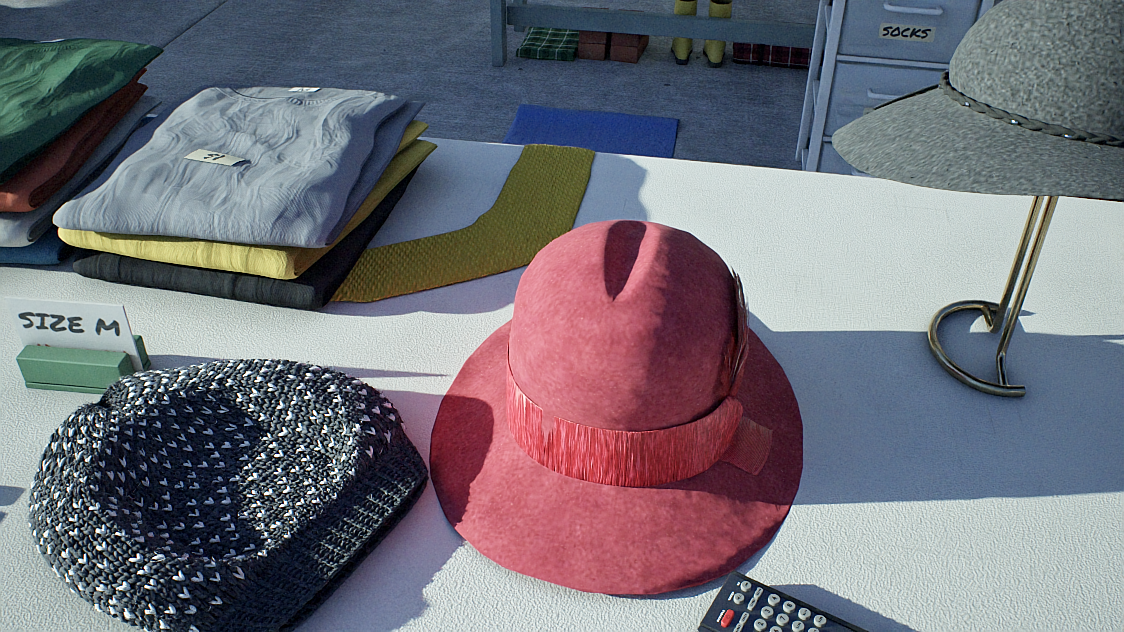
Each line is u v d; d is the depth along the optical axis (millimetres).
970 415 778
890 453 743
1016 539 675
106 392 723
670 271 661
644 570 643
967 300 888
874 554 664
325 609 624
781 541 673
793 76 3207
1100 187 577
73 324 774
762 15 3674
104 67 1040
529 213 1016
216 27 3532
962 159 635
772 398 787
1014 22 655
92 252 909
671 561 649
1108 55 618
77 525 615
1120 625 617
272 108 1009
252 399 723
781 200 1052
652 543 657
